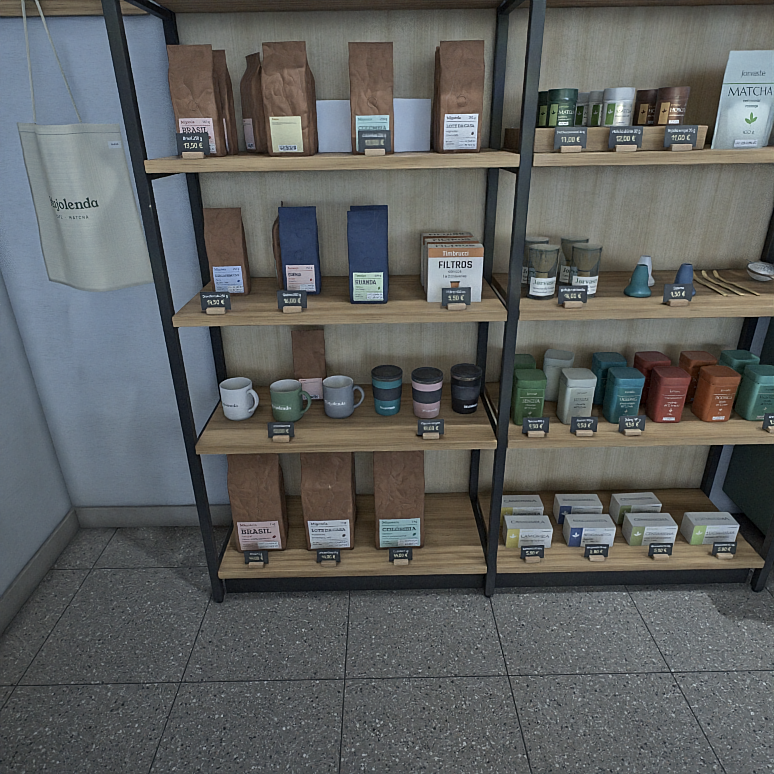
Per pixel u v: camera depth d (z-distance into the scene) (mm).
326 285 1468
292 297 1254
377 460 1538
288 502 1833
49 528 1764
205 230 1327
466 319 1253
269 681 1377
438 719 1283
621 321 1629
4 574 1552
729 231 1525
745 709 1294
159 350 1665
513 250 1194
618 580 1637
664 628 1503
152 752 1224
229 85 1227
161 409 1747
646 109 1227
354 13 1306
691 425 1440
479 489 1869
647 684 1355
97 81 1371
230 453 1391
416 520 1576
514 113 1398
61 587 1670
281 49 1100
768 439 1392
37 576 1676
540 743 1230
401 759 1203
